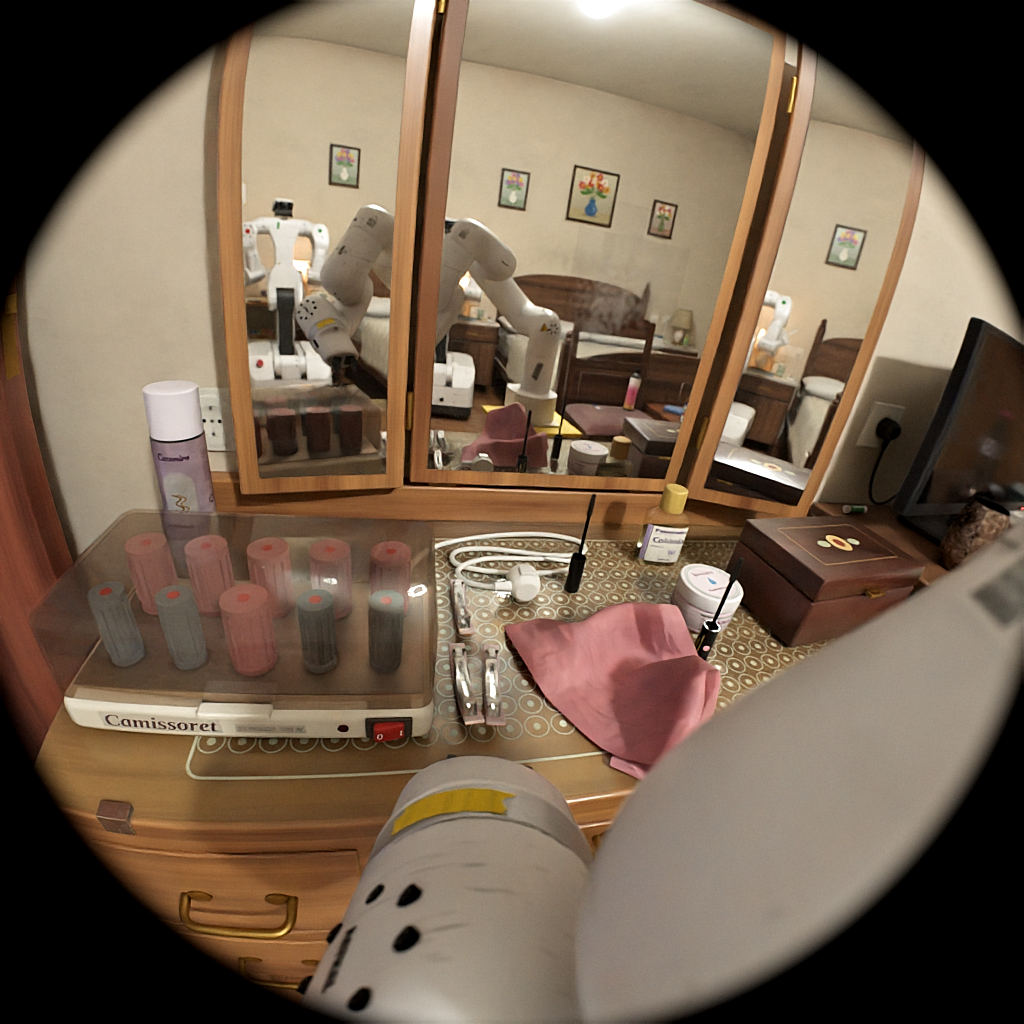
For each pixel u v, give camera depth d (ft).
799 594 1.633
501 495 2.176
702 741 0.189
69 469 1.810
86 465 1.821
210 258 1.582
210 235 1.547
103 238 1.457
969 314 2.315
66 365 1.624
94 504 1.905
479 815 0.419
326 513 2.048
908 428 2.614
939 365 2.441
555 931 0.284
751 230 1.904
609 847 0.184
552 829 0.427
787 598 1.684
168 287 1.594
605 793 1.125
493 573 1.838
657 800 0.177
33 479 1.355
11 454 1.255
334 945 0.302
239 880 1.030
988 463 2.210
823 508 2.605
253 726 1.044
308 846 1.013
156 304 1.610
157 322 1.640
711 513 2.475
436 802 0.450
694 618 1.667
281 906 1.132
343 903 1.169
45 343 1.563
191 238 1.536
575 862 0.395
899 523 2.570
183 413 1.345
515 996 0.218
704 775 0.166
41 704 1.732
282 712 1.049
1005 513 1.964
